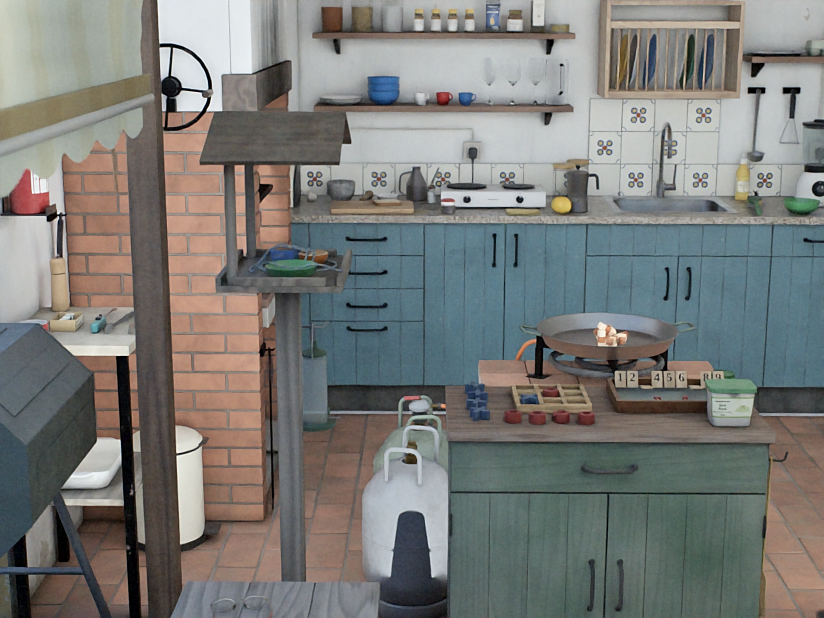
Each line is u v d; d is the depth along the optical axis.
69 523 3.598
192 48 4.269
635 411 3.425
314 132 3.094
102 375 4.524
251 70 4.285
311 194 5.941
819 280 5.639
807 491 4.939
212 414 4.551
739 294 5.657
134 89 3.007
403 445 4.005
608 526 3.338
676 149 6.090
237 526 4.602
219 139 3.066
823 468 5.185
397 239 5.620
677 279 5.651
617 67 5.785
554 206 5.610
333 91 6.057
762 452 3.288
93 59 2.726
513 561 3.363
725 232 5.597
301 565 3.426
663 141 6.008
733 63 5.846
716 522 3.332
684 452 3.291
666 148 6.090
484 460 3.302
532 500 3.324
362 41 6.004
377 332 5.713
